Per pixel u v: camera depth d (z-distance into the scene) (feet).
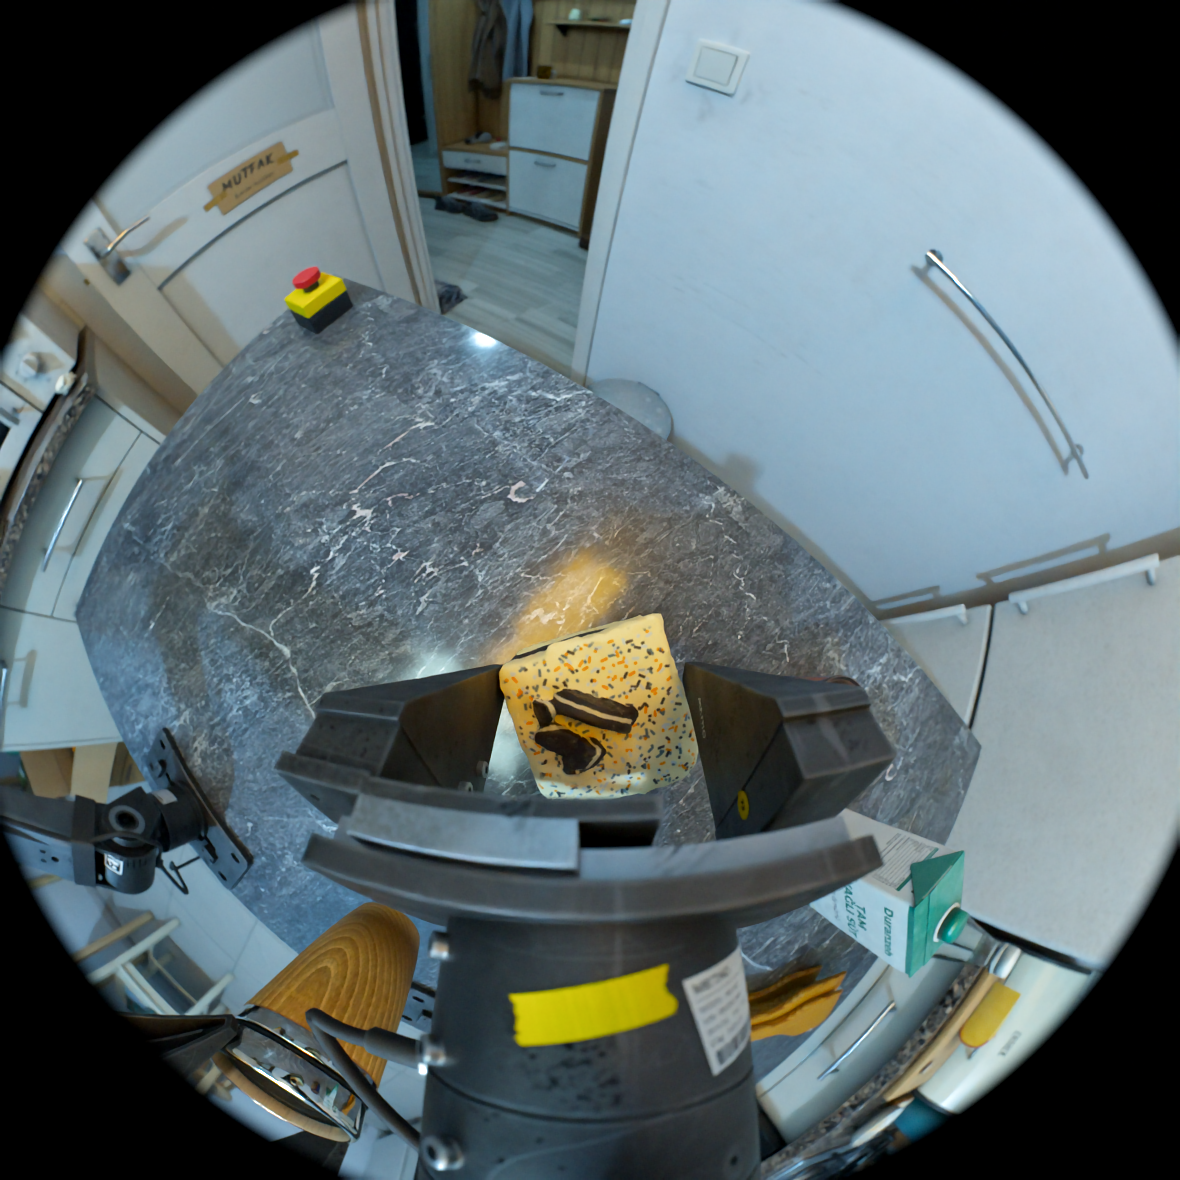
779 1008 0.656
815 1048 0.815
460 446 1.075
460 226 4.782
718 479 1.178
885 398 1.639
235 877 0.627
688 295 1.926
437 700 0.292
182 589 0.824
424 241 2.838
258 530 0.921
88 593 0.680
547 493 1.081
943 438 1.514
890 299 1.134
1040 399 0.820
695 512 1.138
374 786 0.174
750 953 0.852
